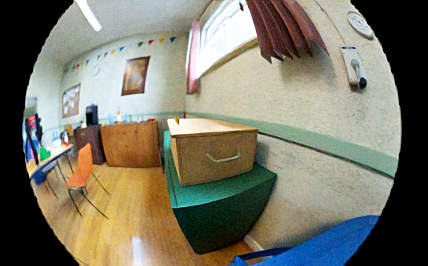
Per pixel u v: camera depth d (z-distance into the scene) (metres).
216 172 0.379
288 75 0.324
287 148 0.373
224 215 0.312
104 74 1.298
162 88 2.054
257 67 0.481
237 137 0.387
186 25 1.640
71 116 0.848
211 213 0.284
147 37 1.546
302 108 0.295
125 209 0.657
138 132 1.588
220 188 0.338
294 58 0.266
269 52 0.271
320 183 0.193
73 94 0.766
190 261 0.288
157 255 0.267
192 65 1.233
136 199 0.903
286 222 0.276
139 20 0.917
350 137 0.099
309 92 0.251
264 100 0.481
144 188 1.173
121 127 1.432
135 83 1.759
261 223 0.432
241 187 0.337
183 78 2.185
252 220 0.428
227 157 0.385
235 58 0.638
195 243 0.306
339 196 0.087
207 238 0.323
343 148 0.120
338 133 0.149
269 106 0.457
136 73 1.711
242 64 0.586
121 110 1.742
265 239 0.345
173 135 0.299
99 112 1.446
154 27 1.403
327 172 0.175
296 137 0.317
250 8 0.214
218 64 0.849
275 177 0.387
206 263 0.281
